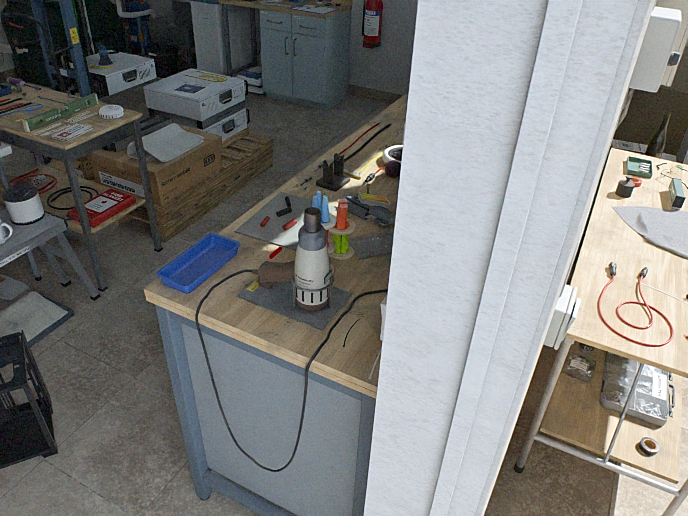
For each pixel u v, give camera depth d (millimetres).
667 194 2170
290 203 1667
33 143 2373
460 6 538
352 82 5092
